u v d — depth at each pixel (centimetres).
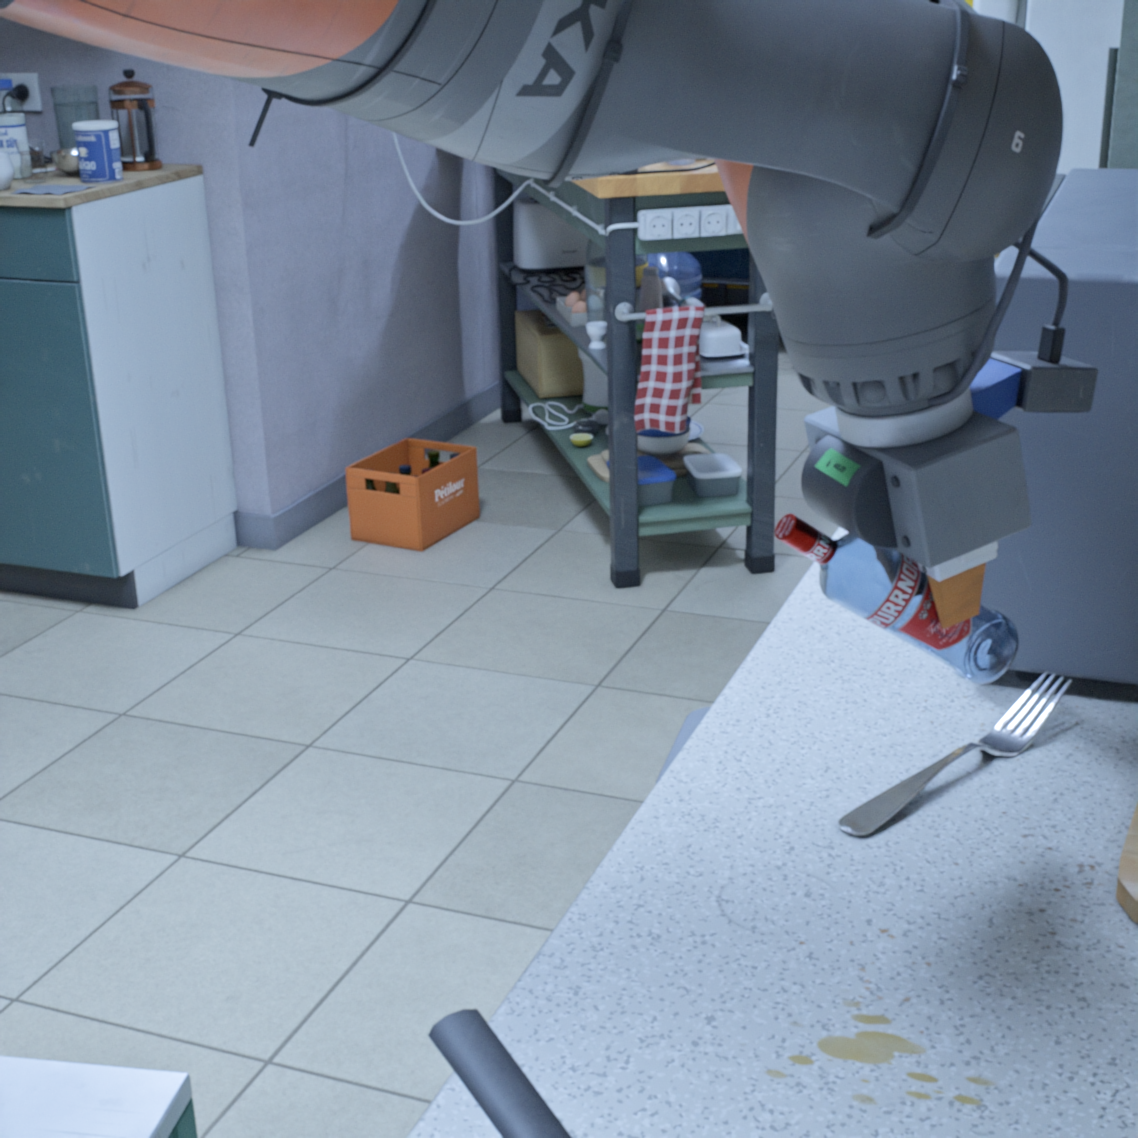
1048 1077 70.6
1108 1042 72.7
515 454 464.4
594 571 377.9
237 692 321.8
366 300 426.5
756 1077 71.1
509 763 291.4
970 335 76.3
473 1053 51.8
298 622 354.1
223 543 392.9
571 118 62.7
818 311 75.9
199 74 360.7
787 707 104.6
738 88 63.3
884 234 70.0
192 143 367.3
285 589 372.2
